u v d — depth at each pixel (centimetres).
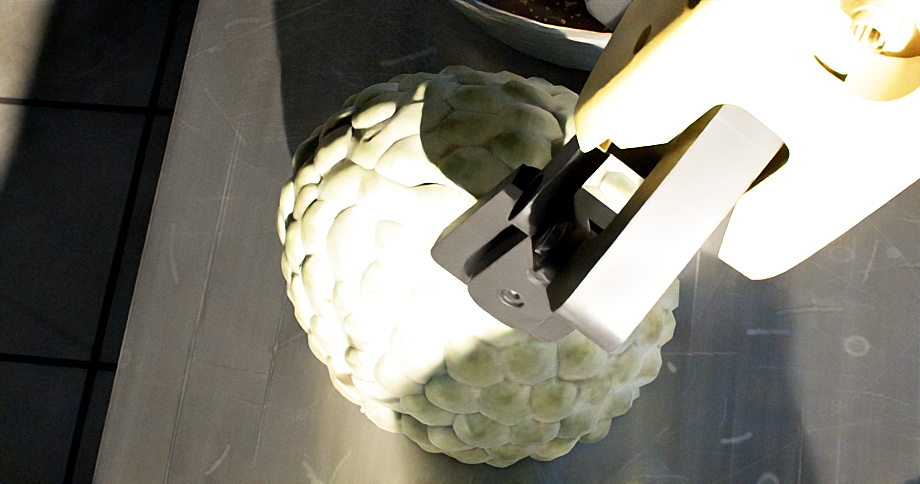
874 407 59.6
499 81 55.1
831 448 59.1
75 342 155.8
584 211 42.6
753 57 37.1
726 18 36.9
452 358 52.5
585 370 54.2
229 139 64.8
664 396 60.1
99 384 154.1
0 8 170.2
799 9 36.0
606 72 40.4
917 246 61.9
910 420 59.4
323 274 52.8
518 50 63.4
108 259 158.9
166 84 165.9
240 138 64.8
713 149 38.7
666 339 56.9
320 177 53.2
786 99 37.4
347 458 59.7
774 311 61.2
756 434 59.4
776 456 59.1
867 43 36.3
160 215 63.7
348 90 65.4
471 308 52.2
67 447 151.9
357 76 65.7
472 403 53.9
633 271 39.1
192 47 66.5
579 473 59.2
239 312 62.1
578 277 39.6
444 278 51.8
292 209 54.2
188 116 65.3
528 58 65.6
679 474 59.0
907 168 37.6
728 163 38.7
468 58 65.8
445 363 52.9
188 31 168.2
